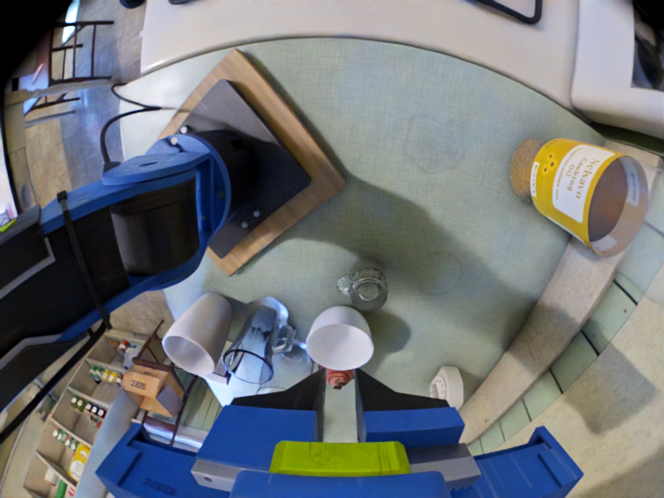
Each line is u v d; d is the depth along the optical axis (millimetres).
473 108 168
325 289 323
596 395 205
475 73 142
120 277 88
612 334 192
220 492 58
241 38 136
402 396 103
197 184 137
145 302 1491
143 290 103
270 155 186
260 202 217
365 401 98
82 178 774
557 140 136
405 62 144
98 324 1678
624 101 76
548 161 142
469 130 185
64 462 844
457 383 398
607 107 103
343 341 362
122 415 1253
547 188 152
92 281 72
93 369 1367
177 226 103
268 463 62
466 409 521
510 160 199
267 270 303
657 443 99
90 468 811
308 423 80
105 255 75
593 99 114
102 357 1584
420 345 393
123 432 1231
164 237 99
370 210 251
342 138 200
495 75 139
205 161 126
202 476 55
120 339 1659
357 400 119
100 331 80
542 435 79
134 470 54
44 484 565
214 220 161
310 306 342
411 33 141
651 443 107
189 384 1757
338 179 217
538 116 158
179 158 99
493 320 355
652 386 124
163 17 81
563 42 98
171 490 53
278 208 222
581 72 108
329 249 284
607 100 96
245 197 189
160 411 1329
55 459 782
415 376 452
